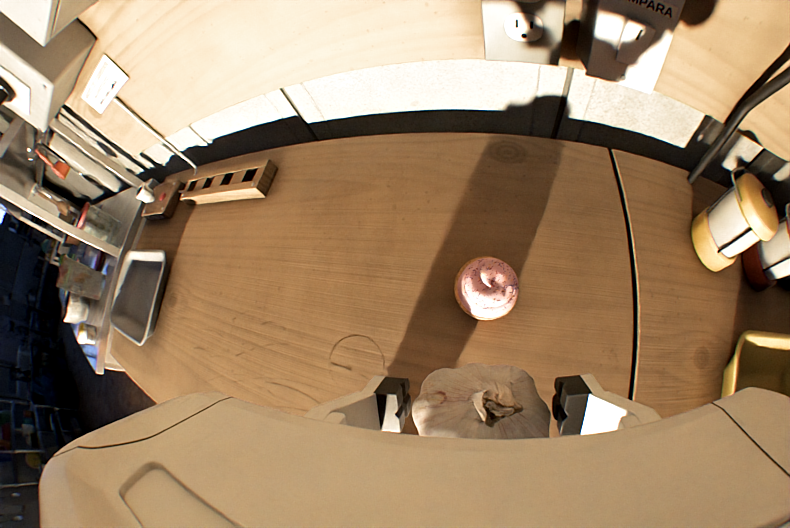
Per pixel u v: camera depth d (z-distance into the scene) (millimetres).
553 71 252
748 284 152
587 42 136
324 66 262
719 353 157
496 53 177
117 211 636
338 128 455
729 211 130
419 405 102
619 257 238
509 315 257
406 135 365
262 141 512
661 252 222
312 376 291
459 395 93
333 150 394
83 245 747
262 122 453
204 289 382
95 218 759
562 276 252
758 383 105
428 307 282
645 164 254
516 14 133
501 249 279
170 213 479
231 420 63
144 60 205
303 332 311
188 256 422
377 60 248
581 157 284
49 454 729
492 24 150
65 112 285
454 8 170
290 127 465
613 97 245
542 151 301
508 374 95
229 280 370
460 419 86
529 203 286
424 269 295
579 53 159
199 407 68
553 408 88
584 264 249
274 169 408
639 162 258
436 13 179
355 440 56
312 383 288
